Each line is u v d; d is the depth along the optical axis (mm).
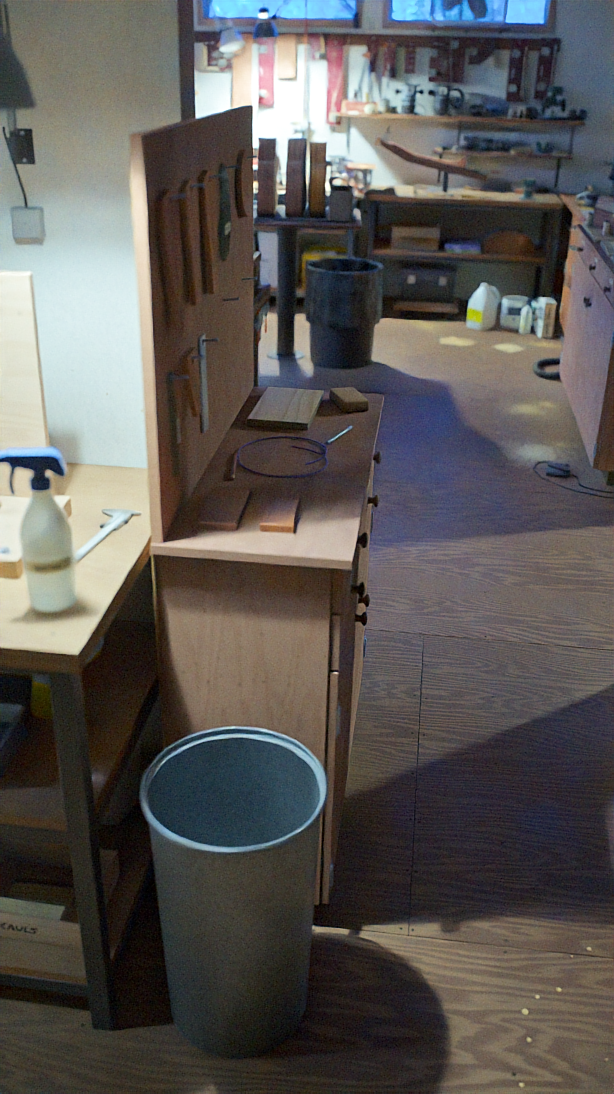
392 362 5862
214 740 1810
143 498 1918
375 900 2160
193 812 1854
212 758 1826
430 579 3477
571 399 4981
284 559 1678
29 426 1758
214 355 2001
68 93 1752
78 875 1673
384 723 2732
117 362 1972
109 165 1800
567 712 2791
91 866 1659
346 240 7307
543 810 2427
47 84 1750
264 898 1613
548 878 2226
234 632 1777
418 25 6582
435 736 2684
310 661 1783
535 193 6865
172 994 1819
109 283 1901
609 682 2928
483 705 2815
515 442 4707
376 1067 1799
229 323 2125
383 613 3262
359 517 1813
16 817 1637
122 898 1970
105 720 1874
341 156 6930
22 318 1668
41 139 1795
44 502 1467
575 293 5109
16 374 1716
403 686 2892
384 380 5541
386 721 2740
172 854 1595
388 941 2060
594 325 4447
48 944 1860
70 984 1813
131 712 1898
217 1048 1798
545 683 2918
